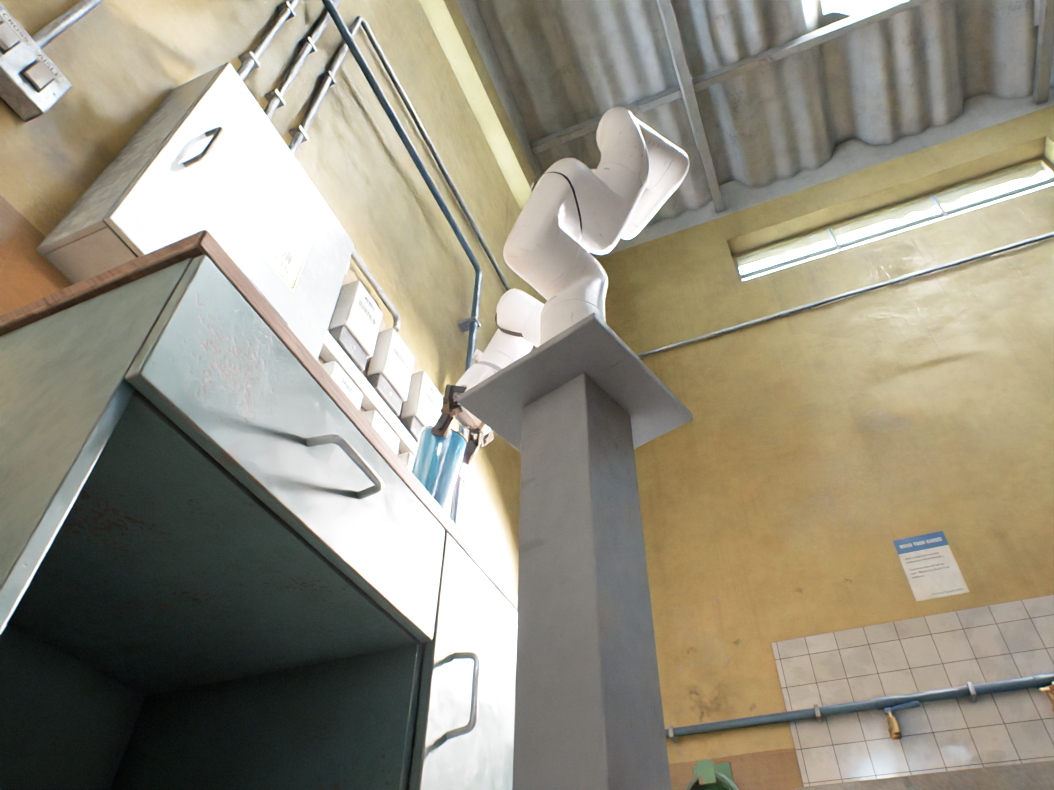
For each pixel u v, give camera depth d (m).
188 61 1.526
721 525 3.294
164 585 0.802
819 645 2.773
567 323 0.976
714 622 3.008
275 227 1.412
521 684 0.669
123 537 0.734
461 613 0.991
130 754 0.963
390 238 2.264
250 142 1.408
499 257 3.354
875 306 3.779
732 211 4.797
